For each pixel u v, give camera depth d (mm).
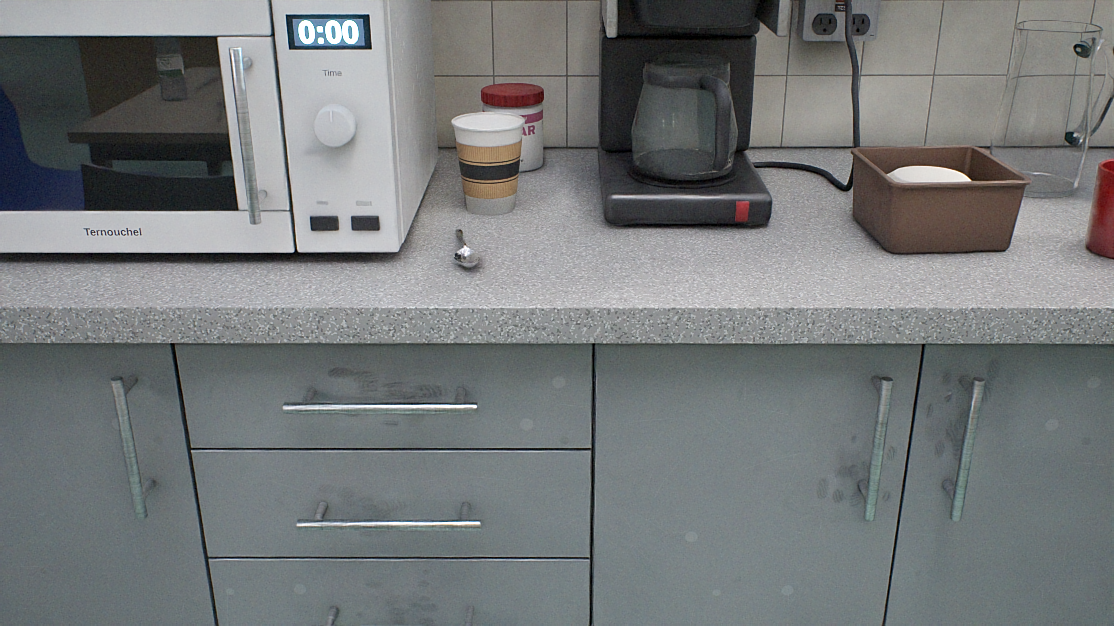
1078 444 1168
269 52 1084
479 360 1133
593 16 1555
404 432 1168
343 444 1174
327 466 1185
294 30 1074
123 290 1109
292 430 1168
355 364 1136
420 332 1077
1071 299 1080
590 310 1066
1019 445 1169
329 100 1103
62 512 1211
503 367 1136
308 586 1249
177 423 1165
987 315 1065
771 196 1272
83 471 1190
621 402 1152
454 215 1334
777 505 1201
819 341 1078
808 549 1224
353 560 1234
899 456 1175
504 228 1288
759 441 1169
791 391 1145
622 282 1126
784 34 1187
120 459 1184
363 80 1094
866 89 1593
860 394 1146
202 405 1157
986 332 1073
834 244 1233
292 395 1151
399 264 1177
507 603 1257
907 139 1622
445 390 1147
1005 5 1544
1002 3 1543
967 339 1076
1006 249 1206
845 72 1584
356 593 1253
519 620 1266
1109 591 1244
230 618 1268
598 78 1590
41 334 1081
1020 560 1228
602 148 1431
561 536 1219
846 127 1616
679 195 1265
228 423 1165
